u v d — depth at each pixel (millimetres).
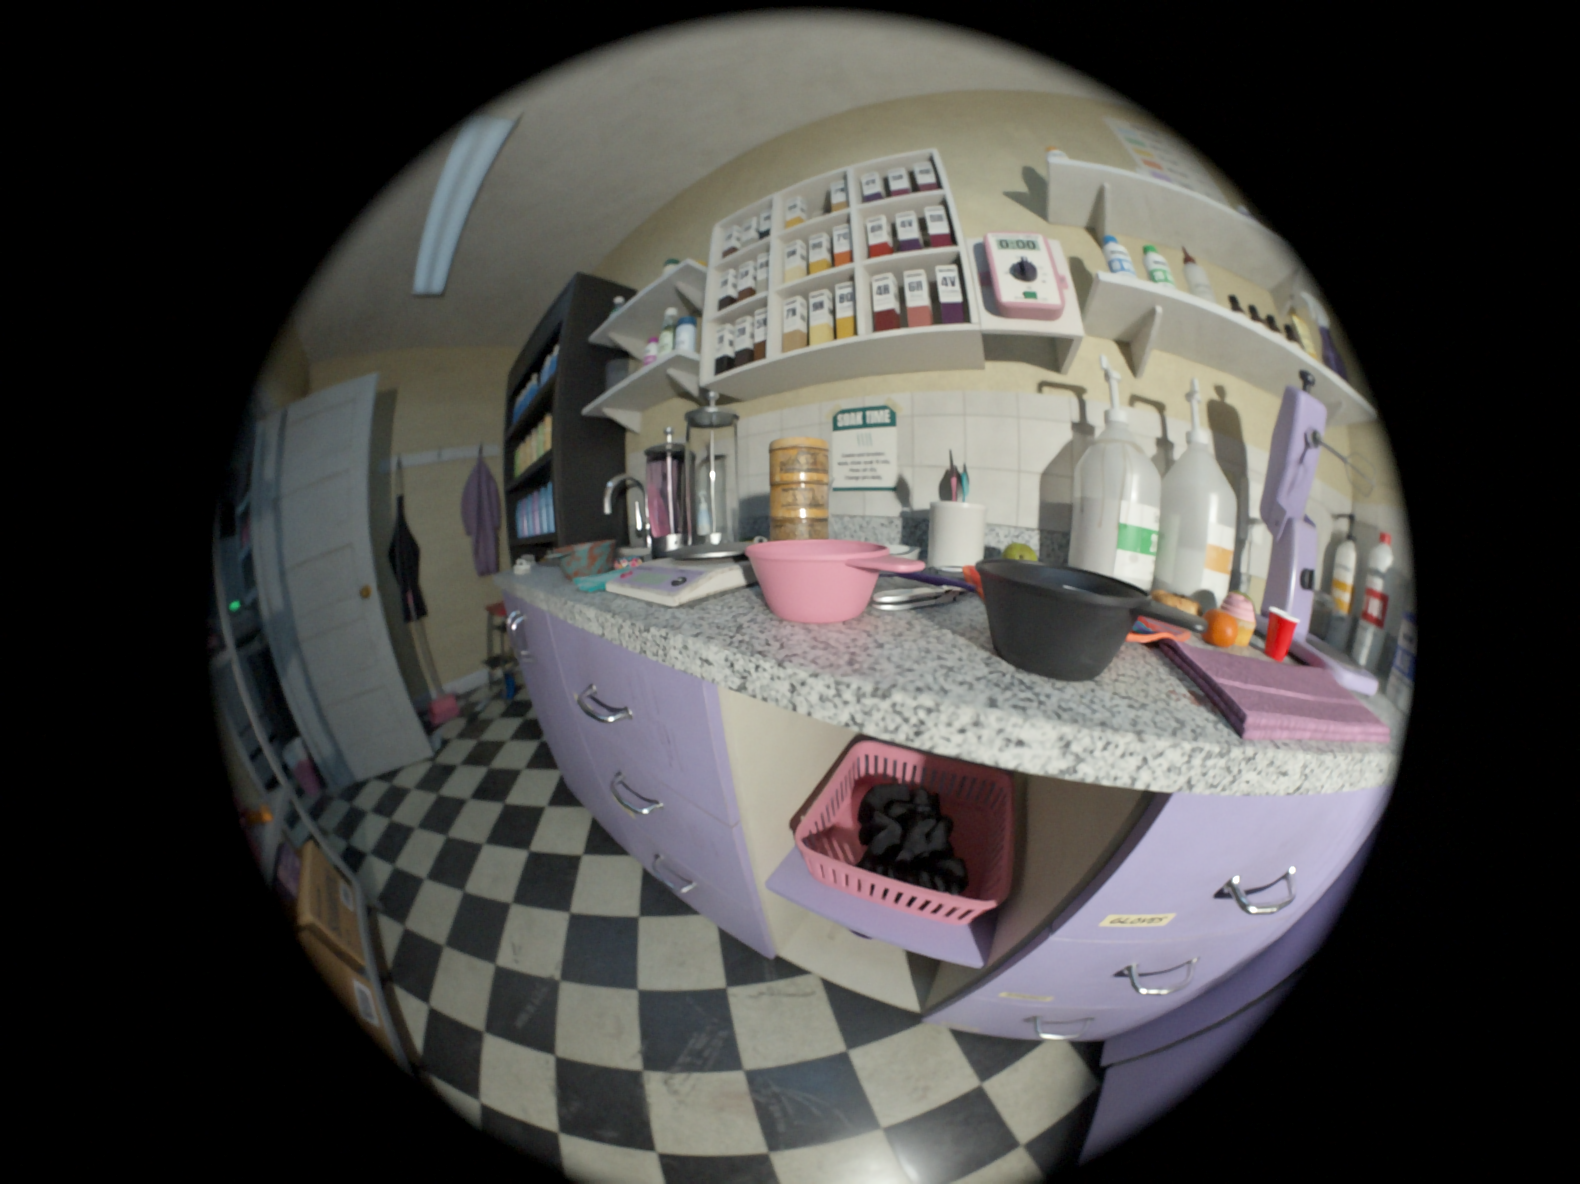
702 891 528
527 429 1192
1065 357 362
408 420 880
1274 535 161
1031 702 150
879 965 496
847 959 518
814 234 425
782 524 368
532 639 620
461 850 607
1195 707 113
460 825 703
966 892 369
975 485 578
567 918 565
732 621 281
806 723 457
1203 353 196
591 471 979
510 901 532
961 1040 307
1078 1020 161
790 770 436
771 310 501
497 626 1710
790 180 454
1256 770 60
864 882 359
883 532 691
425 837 558
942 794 557
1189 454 265
